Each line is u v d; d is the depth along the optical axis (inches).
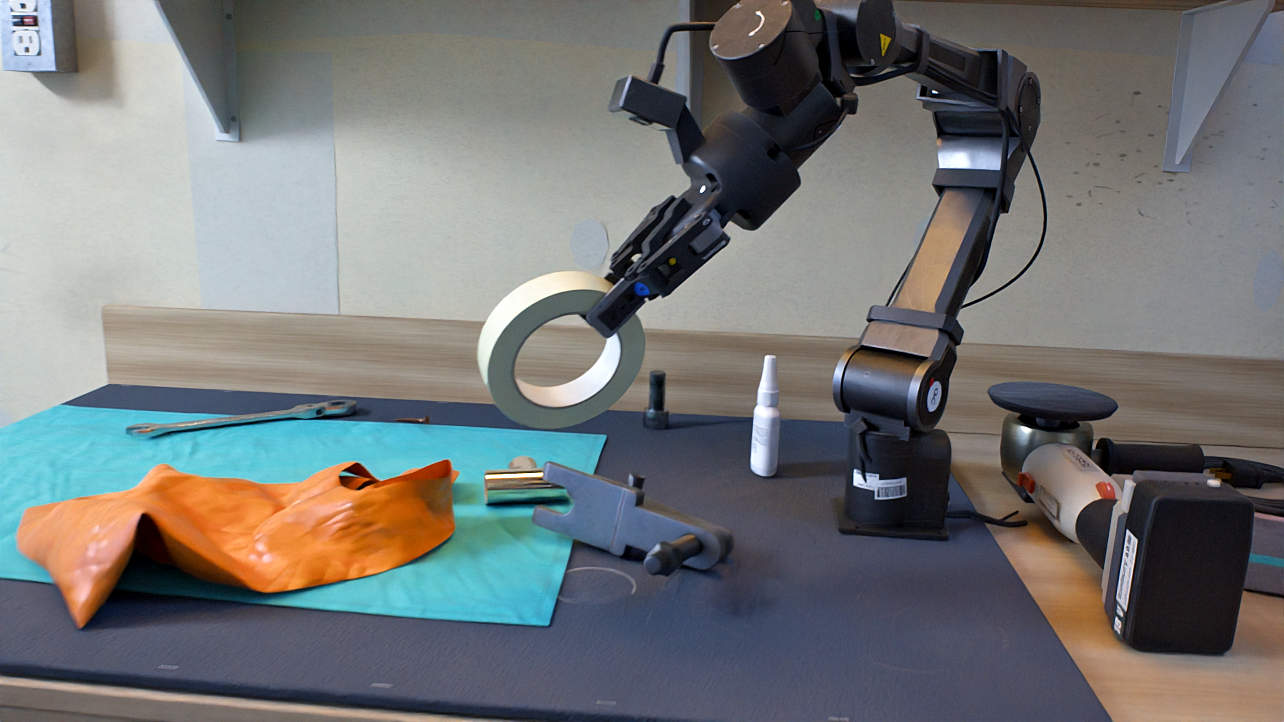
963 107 35.30
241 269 50.58
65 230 50.95
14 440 41.57
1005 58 33.70
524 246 49.11
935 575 31.59
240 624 27.19
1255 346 47.17
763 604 29.36
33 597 28.21
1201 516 26.89
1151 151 45.63
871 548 33.55
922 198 46.99
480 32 46.99
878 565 32.23
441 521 33.11
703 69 46.42
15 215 51.00
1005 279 47.50
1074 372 47.41
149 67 48.70
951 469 43.23
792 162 27.14
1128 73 44.97
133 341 51.14
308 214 49.65
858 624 28.29
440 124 48.13
